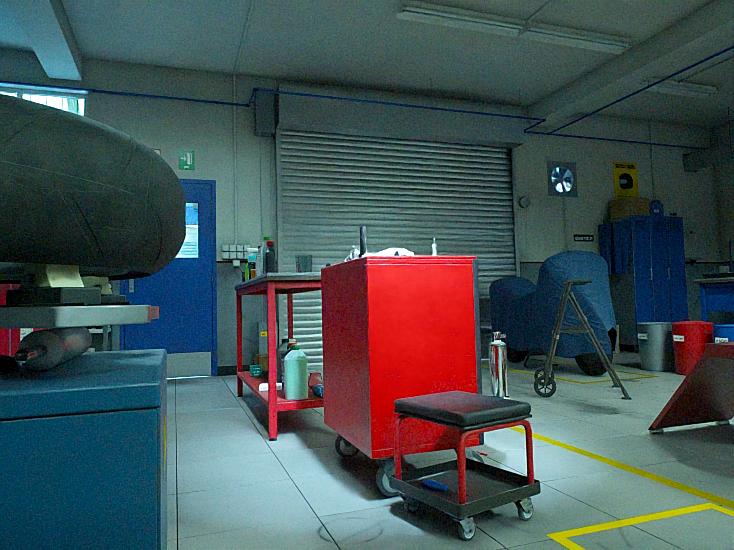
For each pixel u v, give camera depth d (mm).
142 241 697
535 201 7363
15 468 546
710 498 1957
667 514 1824
